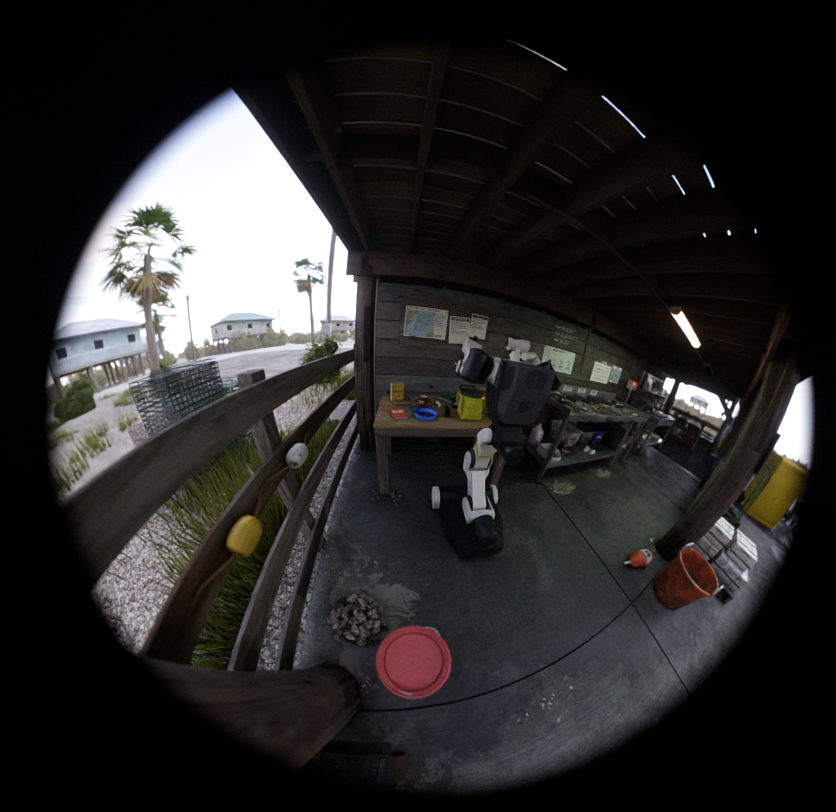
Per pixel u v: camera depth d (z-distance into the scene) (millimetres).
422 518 1399
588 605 637
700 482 1326
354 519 1301
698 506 550
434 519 1399
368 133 266
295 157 237
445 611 749
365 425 2043
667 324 1110
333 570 892
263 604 343
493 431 951
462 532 1133
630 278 890
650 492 1503
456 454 2299
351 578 871
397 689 275
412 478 1837
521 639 556
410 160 378
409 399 1799
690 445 2654
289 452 701
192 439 253
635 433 2208
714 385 1833
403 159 372
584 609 622
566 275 1306
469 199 743
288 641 357
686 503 1142
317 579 808
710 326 521
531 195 437
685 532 589
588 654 362
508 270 1723
